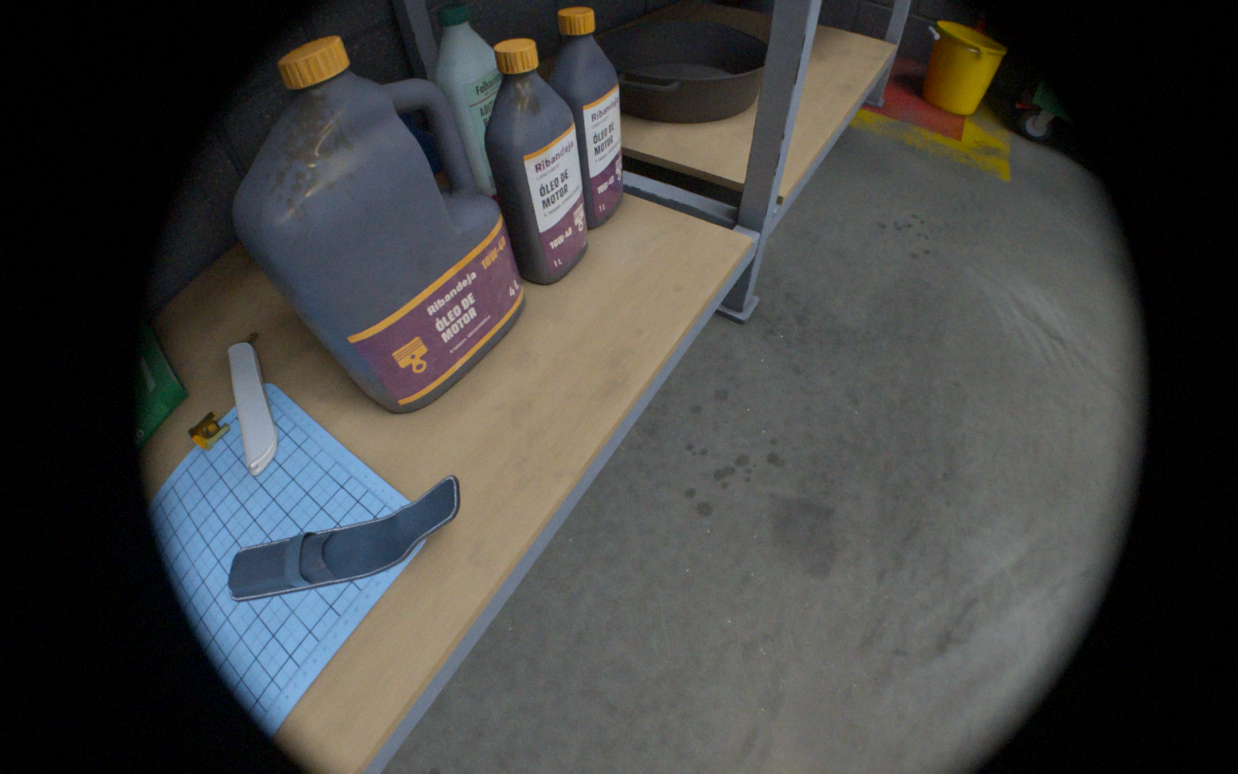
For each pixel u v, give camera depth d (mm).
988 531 542
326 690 295
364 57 664
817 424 639
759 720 437
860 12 1538
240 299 539
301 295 294
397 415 433
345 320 322
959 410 648
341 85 256
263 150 258
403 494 387
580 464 402
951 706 430
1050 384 674
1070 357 706
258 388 438
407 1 621
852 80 913
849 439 624
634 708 446
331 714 285
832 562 529
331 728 279
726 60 901
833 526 555
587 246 563
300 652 307
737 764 414
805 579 519
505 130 387
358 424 428
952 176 1036
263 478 391
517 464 403
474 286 410
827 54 1012
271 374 465
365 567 344
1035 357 706
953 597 498
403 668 307
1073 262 859
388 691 298
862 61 994
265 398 433
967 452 608
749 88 750
